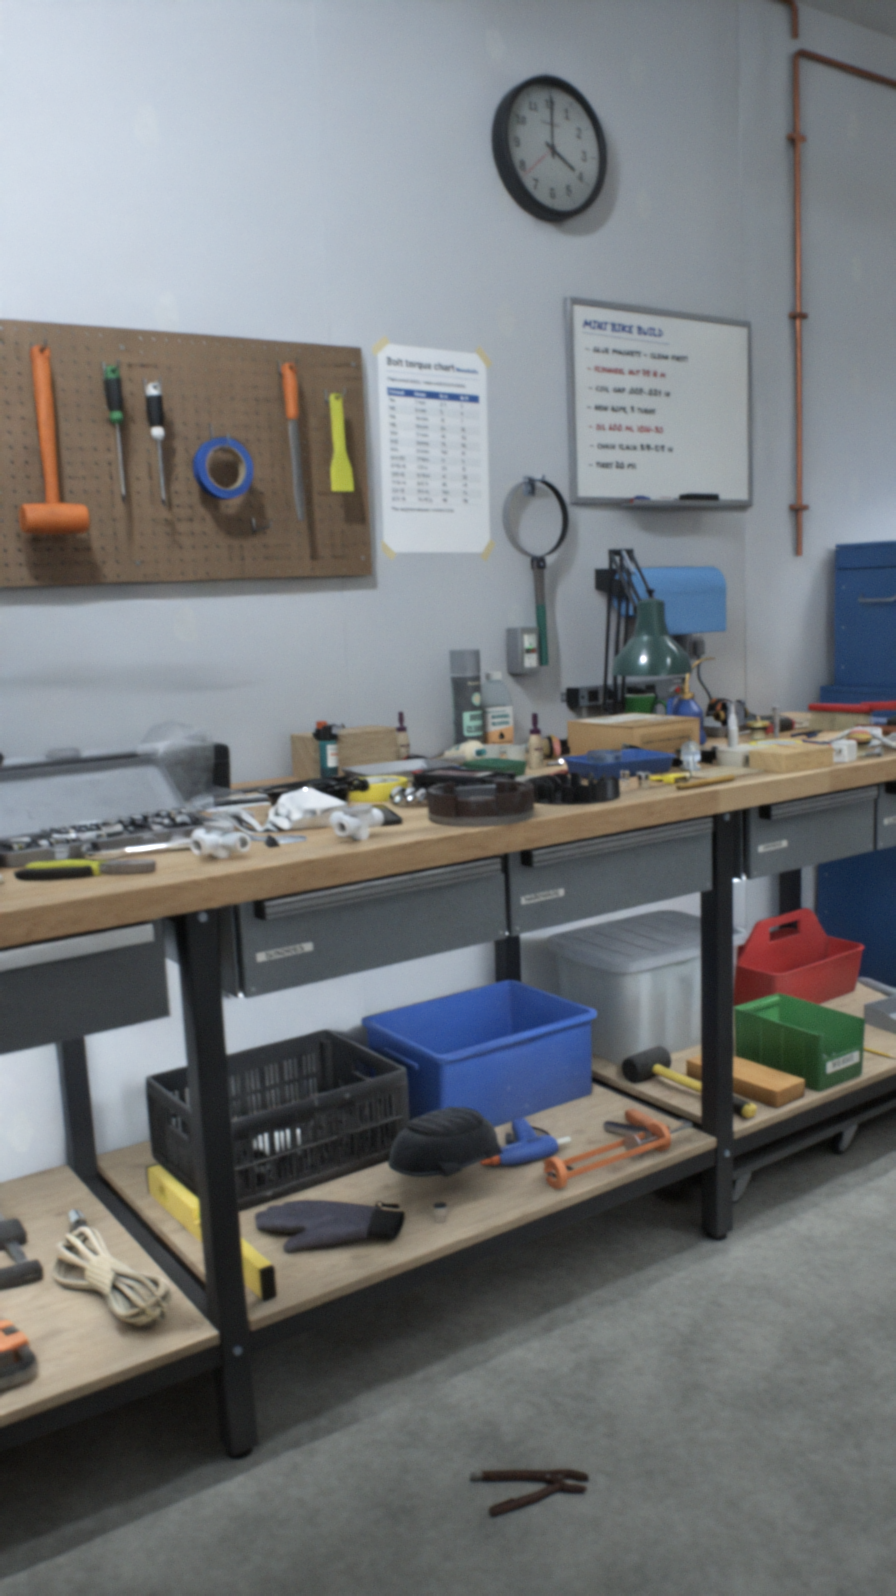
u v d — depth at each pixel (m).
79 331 2.194
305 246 2.449
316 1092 2.685
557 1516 1.678
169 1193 2.115
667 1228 2.441
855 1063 2.575
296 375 2.443
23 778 1.989
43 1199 2.196
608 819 2.026
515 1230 2.079
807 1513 1.659
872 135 3.364
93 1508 1.724
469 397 2.709
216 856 1.738
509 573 2.824
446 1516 1.687
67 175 2.173
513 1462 1.790
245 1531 1.672
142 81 2.228
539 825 1.944
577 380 2.860
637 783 2.253
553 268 2.799
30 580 2.196
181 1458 1.825
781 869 2.331
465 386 2.700
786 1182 2.606
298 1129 2.425
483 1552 1.618
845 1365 1.978
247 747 2.501
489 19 2.629
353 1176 2.243
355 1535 1.657
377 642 2.645
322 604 2.562
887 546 3.262
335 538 2.533
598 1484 1.736
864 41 3.307
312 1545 1.642
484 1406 1.921
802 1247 2.345
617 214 2.887
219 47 2.301
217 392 2.354
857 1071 2.587
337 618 2.585
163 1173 2.168
